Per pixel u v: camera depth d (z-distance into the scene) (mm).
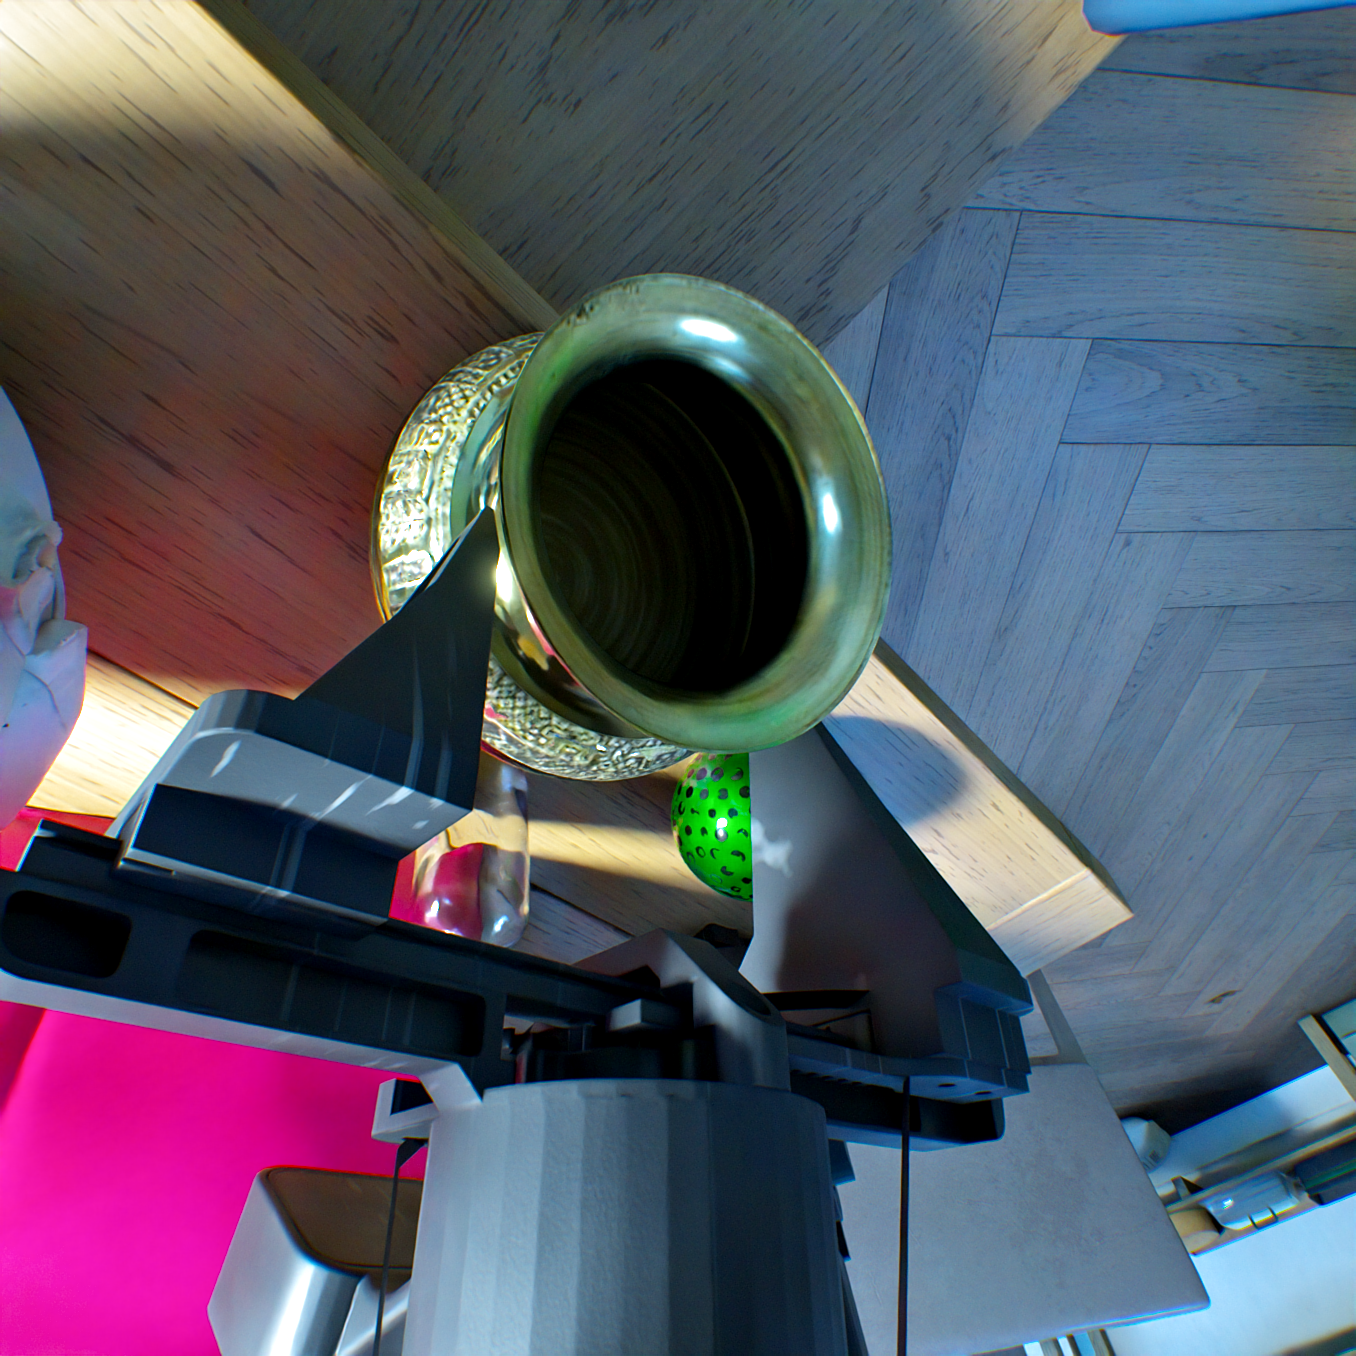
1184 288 1034
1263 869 1908
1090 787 1620
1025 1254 1382
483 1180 101
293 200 208
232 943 99
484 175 465
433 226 217
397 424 247
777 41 445
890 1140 162
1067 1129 1568
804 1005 162
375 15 413
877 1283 1315
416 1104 126
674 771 351
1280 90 907
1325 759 1684
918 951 157
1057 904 457
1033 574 1279
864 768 366
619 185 478
